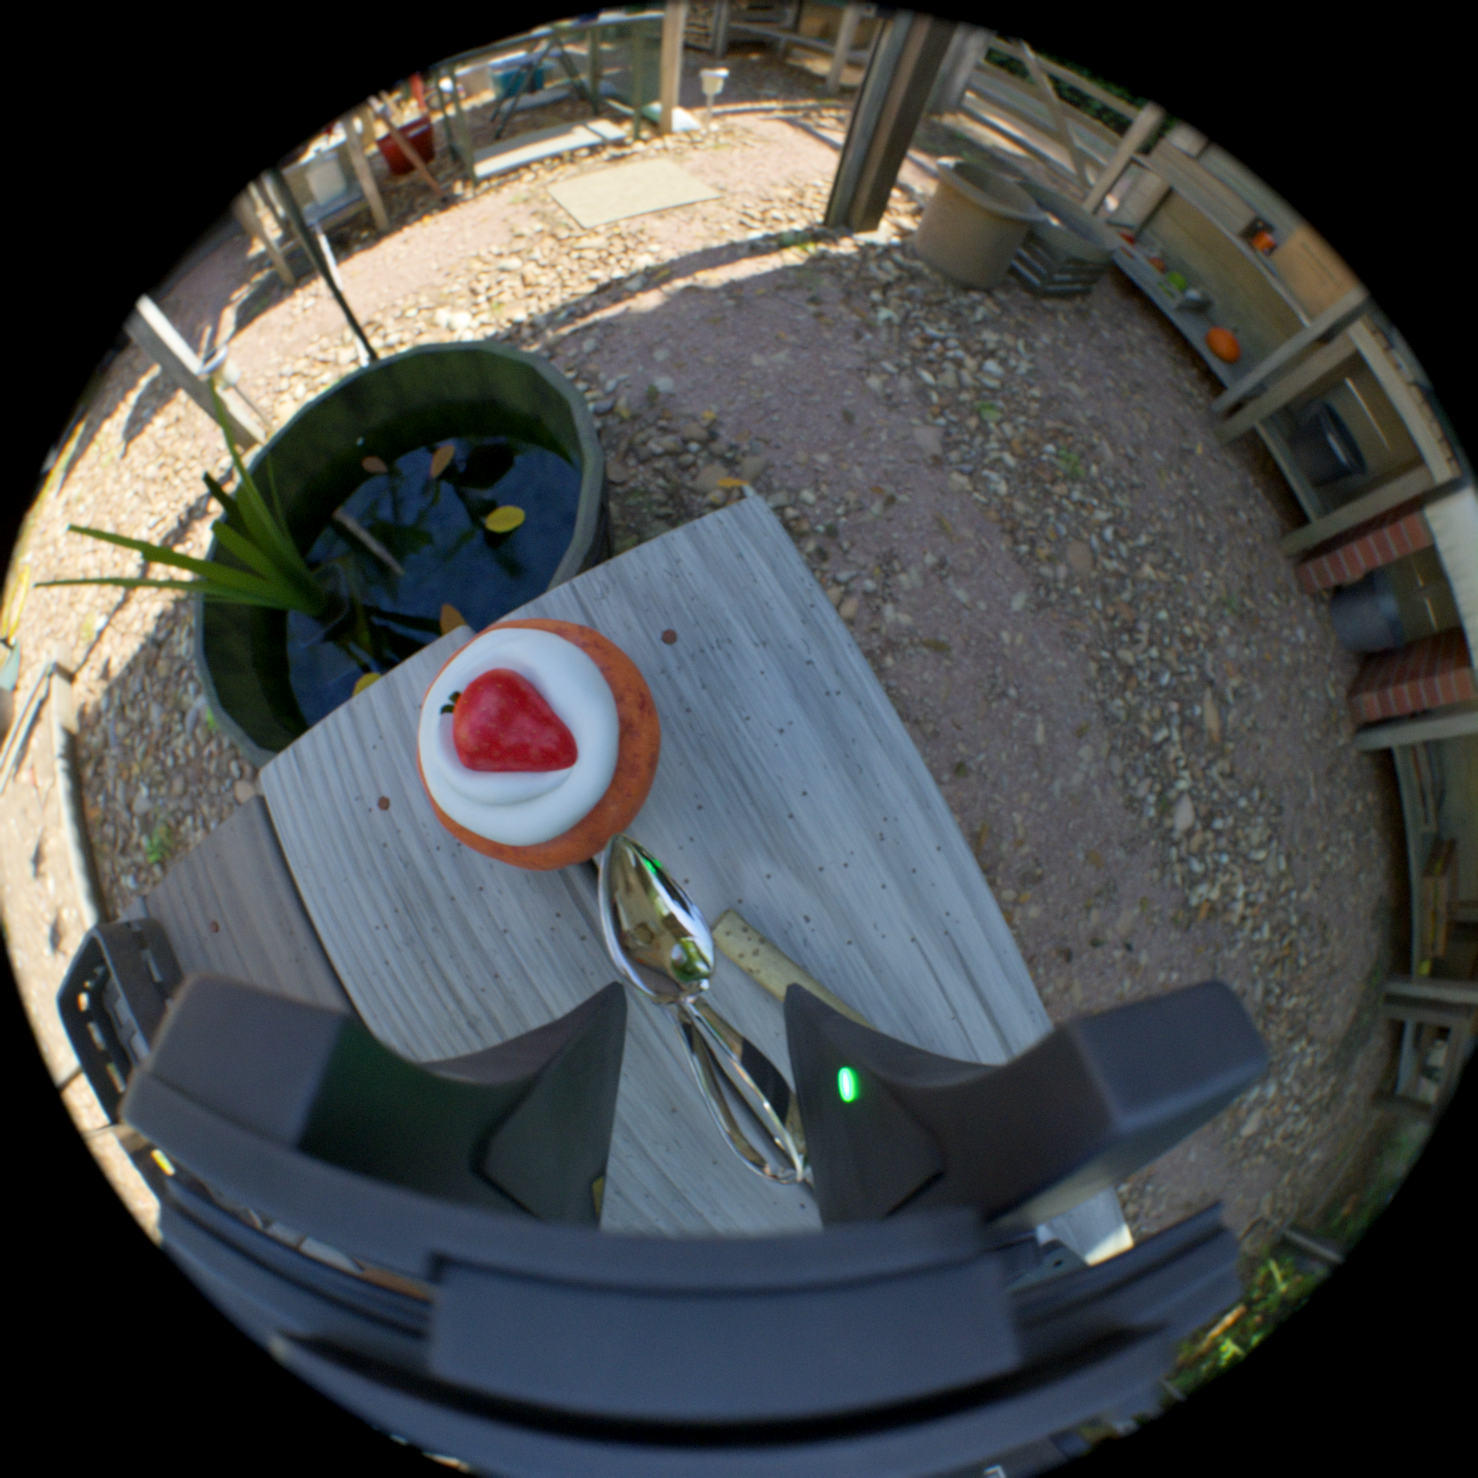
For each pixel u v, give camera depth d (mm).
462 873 194
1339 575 1053
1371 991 1147
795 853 208
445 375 649
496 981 191
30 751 632
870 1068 74
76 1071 555
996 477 1092
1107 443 1156
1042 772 1033
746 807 208
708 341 1056
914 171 1269
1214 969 1050
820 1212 94
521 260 1057
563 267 1043
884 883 211
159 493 863
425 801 195
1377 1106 1090
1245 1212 1010
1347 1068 1123
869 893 210
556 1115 70
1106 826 1040
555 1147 68
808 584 219
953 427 1113
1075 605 1091
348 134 473
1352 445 879
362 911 187
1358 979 1145
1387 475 853
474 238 1036
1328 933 1121
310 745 190
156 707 823
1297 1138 1063
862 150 833
